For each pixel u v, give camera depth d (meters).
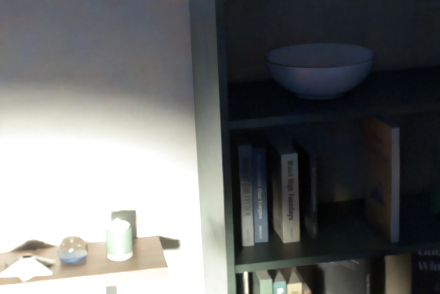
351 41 2.525
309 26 2.495
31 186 2.505
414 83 2.429
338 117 2.236
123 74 2.475
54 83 2.450
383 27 2.531
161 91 2.504
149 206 2.574
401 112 2.260
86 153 2.509
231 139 2.383
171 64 2.491
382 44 2.542
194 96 2.493
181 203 2.588
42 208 2.524
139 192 2.560
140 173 2.547
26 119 2.460
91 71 2.459
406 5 2.527
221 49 2.136
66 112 2.474
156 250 2.503
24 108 2.452
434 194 2.519
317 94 2.292
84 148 2.505
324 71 2.241
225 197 2.222
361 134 2.593
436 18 2.551
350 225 2.474
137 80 2.486
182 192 2.581
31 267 2.397
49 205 2.525
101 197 2.545
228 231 2.244
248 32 2.471
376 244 2.361
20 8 2.390
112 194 2.548
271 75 2.329
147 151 2.536
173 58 2.488
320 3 2.486
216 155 2.259
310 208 2.396
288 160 2.337
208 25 2.207
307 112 2.232
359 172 2.619
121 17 2.439
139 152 2.533
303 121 2.223
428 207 2.565
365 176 2.460
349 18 2.509
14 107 2.447
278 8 2.469
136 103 2.500
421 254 2.582
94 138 2.503
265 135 2.474
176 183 2.572
